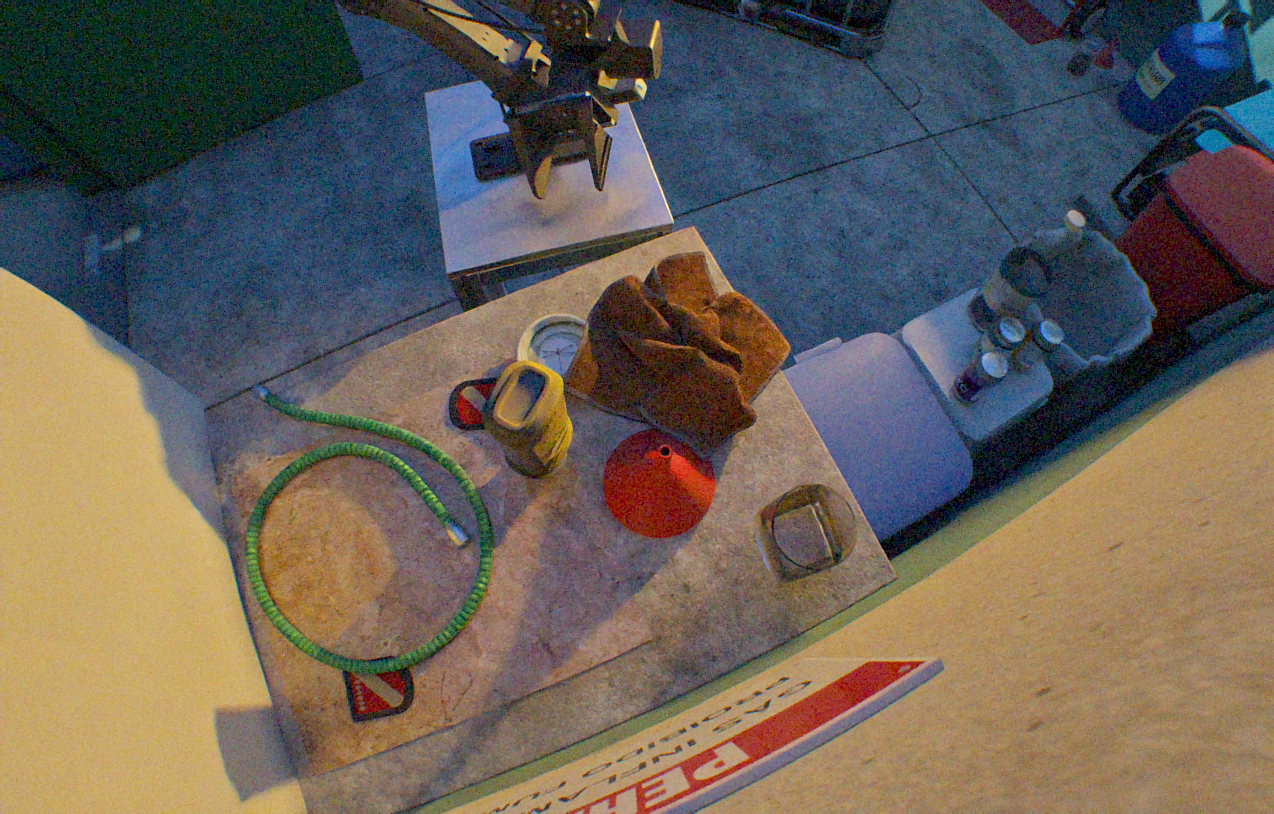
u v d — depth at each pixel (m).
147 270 1.753
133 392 0.550
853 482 0.998
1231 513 0.189
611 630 0.625
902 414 1.046
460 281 0.832
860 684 0.257
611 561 0.652
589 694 0.601
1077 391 1.675
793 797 0.178
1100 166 2.054
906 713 0.203
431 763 0.566
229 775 0.453
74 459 0.431
